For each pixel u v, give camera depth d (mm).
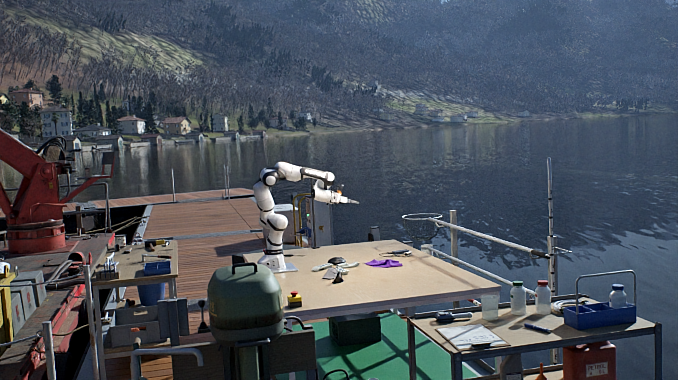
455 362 2686
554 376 3337
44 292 7630
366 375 4337
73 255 9824
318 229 8314
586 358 3110
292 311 3606
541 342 2780
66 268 9247
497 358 3964
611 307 2987
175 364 2900
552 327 2969
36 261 10565
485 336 2879
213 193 21356
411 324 3221
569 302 3282
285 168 4579
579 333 2867
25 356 5824
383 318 5607
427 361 4534
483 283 4003
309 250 5419
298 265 4836
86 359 5654
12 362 5681
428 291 3882
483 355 2718
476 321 3119
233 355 2959
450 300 3855
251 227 13117
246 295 2601
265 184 4524
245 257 5261
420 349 4784
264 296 2618
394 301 3754
